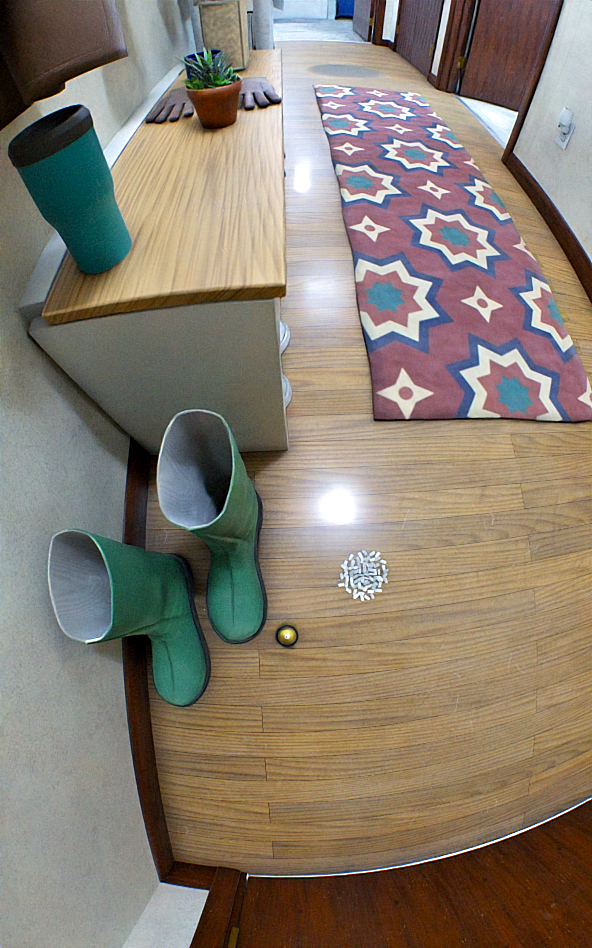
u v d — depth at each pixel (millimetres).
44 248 369
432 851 449
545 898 187
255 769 543
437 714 579
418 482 740
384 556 691
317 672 616
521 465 751
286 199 1050
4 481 325
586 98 608
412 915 262
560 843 332
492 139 1323
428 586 669
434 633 637
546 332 868
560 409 788
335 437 773
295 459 757
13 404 344
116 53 154
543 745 530
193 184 398
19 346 350
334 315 879
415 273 922
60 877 164
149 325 371
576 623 625
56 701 337
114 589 350
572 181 861
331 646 633
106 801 349
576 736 526
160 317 361
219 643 634
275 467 751
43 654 341
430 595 663
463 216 1030
